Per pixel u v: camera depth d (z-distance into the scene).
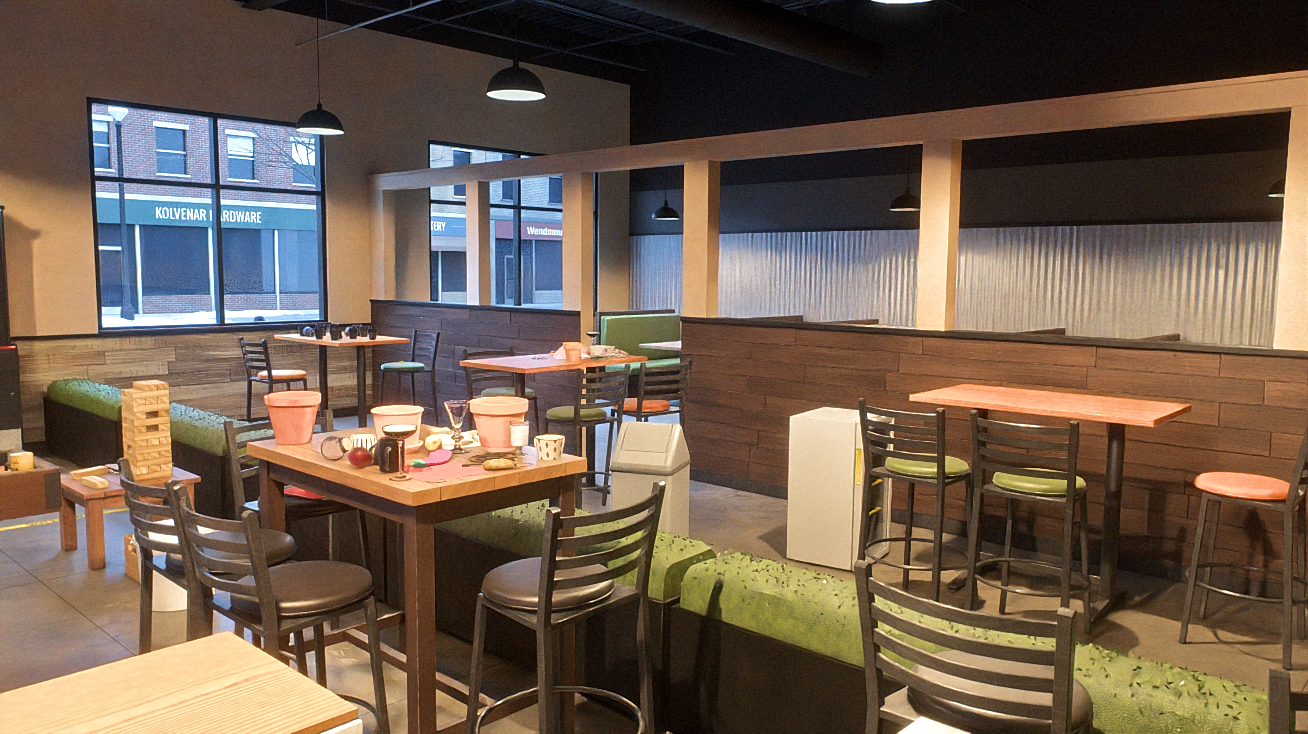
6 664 4.004
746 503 6.893
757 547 5.803
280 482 3.514
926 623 2.818
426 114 11.150
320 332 8.390
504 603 2.749
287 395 3.583
